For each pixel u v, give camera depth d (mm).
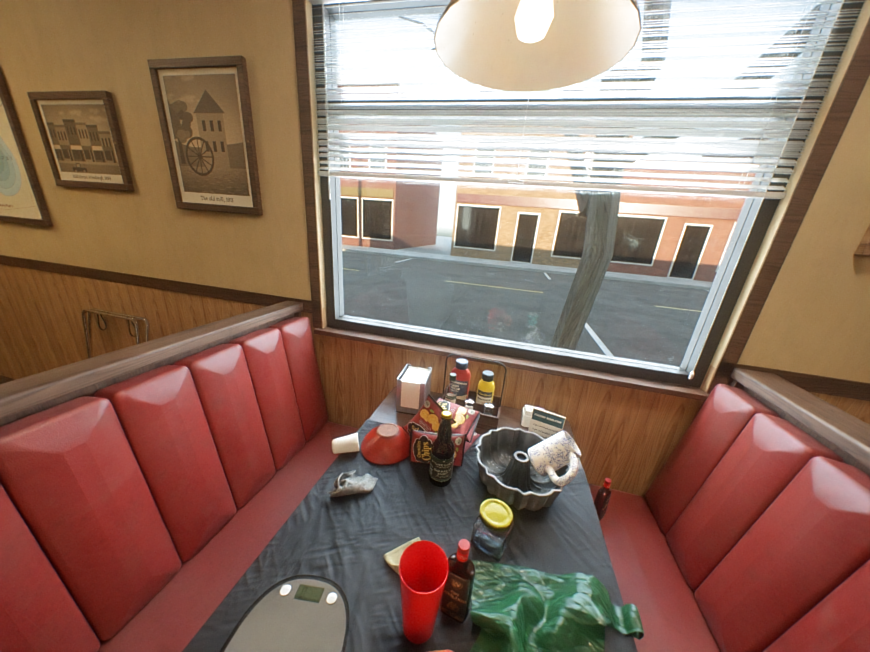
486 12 534
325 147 1187
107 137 1374
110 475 693
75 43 1282
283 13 1053
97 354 1910
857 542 590
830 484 653
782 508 727
